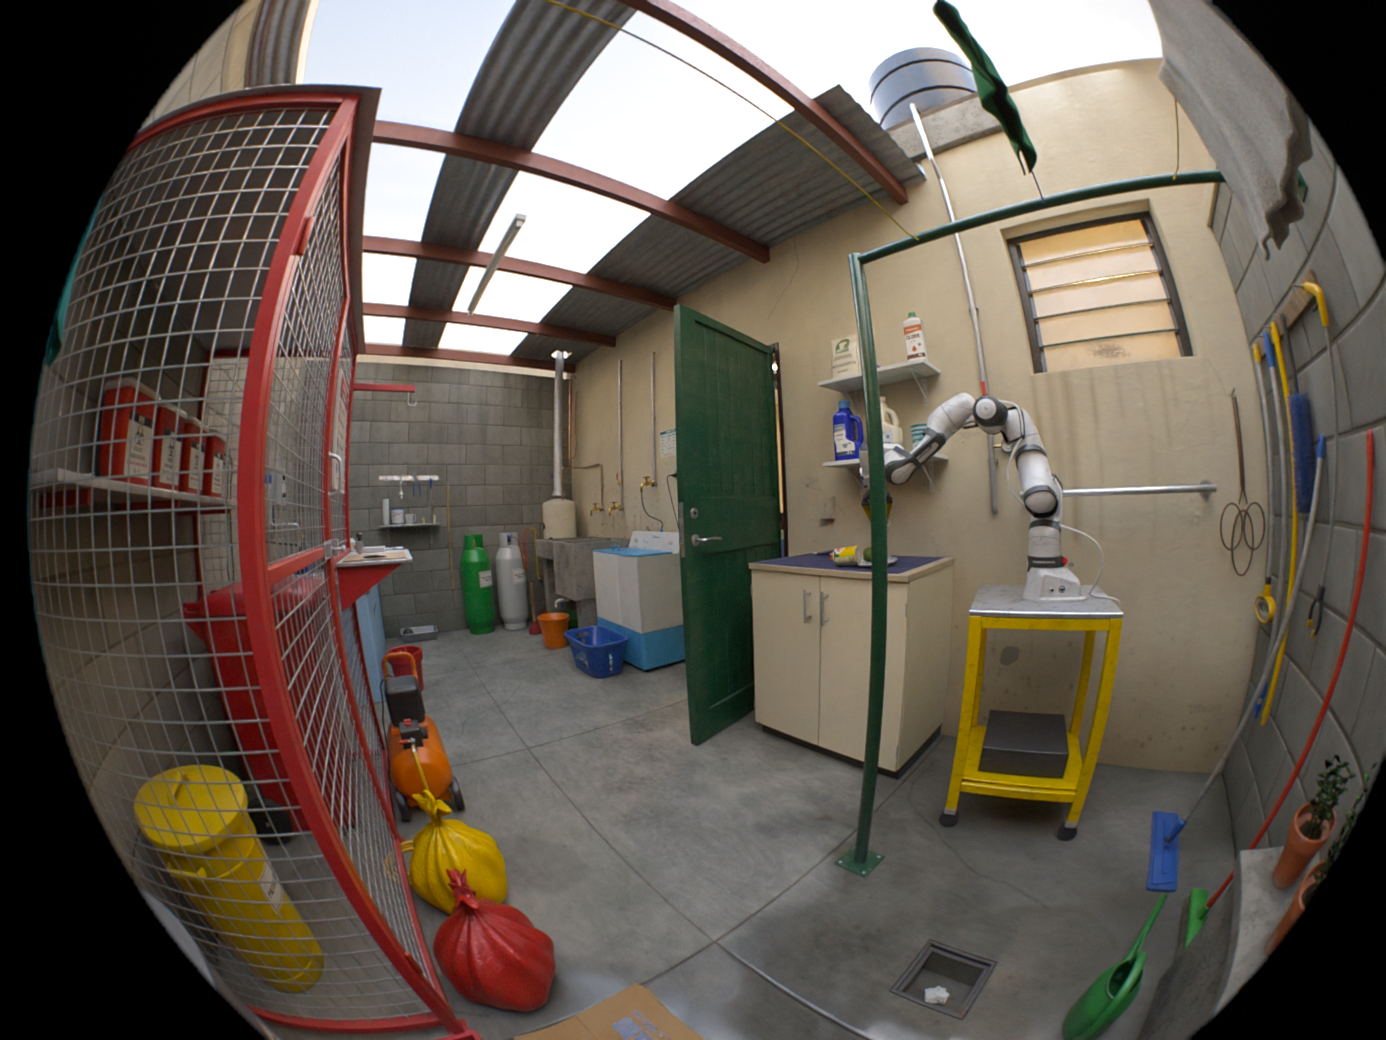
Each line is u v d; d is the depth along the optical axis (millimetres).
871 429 1065
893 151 1554
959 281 1705
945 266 1744
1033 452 1182
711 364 2122
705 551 2031
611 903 933
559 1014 511
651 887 1022
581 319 3551
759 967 710
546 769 1667
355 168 530
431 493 3753
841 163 1692
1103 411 1304
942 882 916
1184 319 1031
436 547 3777
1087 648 1227
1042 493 1108
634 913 901
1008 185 1429
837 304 2220
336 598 980
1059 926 591
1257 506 819
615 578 3164
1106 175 1070
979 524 1736
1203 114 166
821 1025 508
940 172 1663
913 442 1813
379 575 1147
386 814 952
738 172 1803
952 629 1829
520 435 4412
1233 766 704
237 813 364
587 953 729
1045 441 1500
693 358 1990
